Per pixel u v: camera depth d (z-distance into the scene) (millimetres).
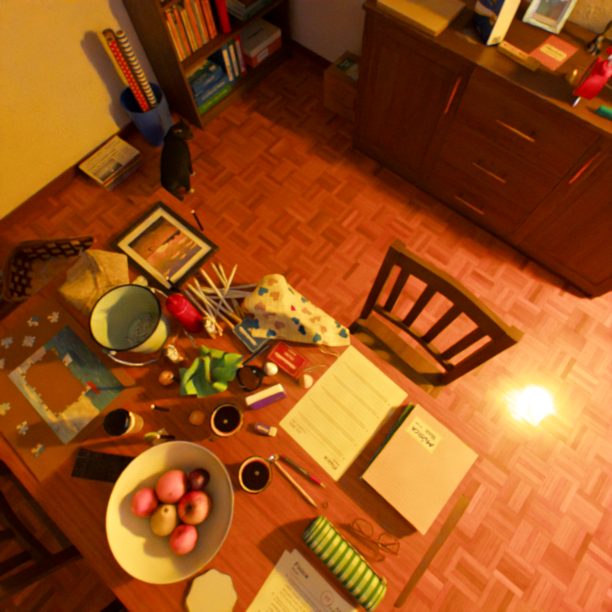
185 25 1907
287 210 2136
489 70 1391
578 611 1473
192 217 1232
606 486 1632
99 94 2042
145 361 1061
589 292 1924
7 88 1705
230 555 894
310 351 1073
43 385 1032
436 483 919
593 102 1332
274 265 2011
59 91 1879
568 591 1496
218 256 1181
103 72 1989
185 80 2016
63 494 940
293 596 865
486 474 1647
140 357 1065
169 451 922
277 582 874
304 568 884
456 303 1019
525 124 1464
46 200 2156
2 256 2026
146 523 891
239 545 902
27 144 1911
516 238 1933
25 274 1951
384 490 913
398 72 1665
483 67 1397
